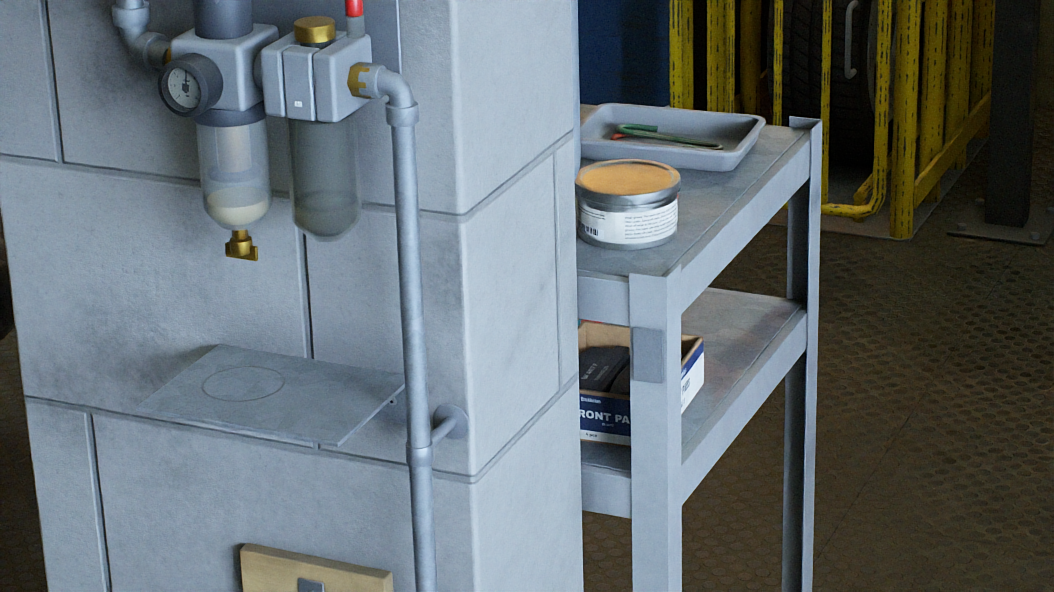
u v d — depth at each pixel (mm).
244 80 1745
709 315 2444
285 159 1860
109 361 2011
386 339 1884
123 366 2007
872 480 3813
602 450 2165
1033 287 4528
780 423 4015
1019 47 4656
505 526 1973
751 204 2221
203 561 2051
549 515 2063
